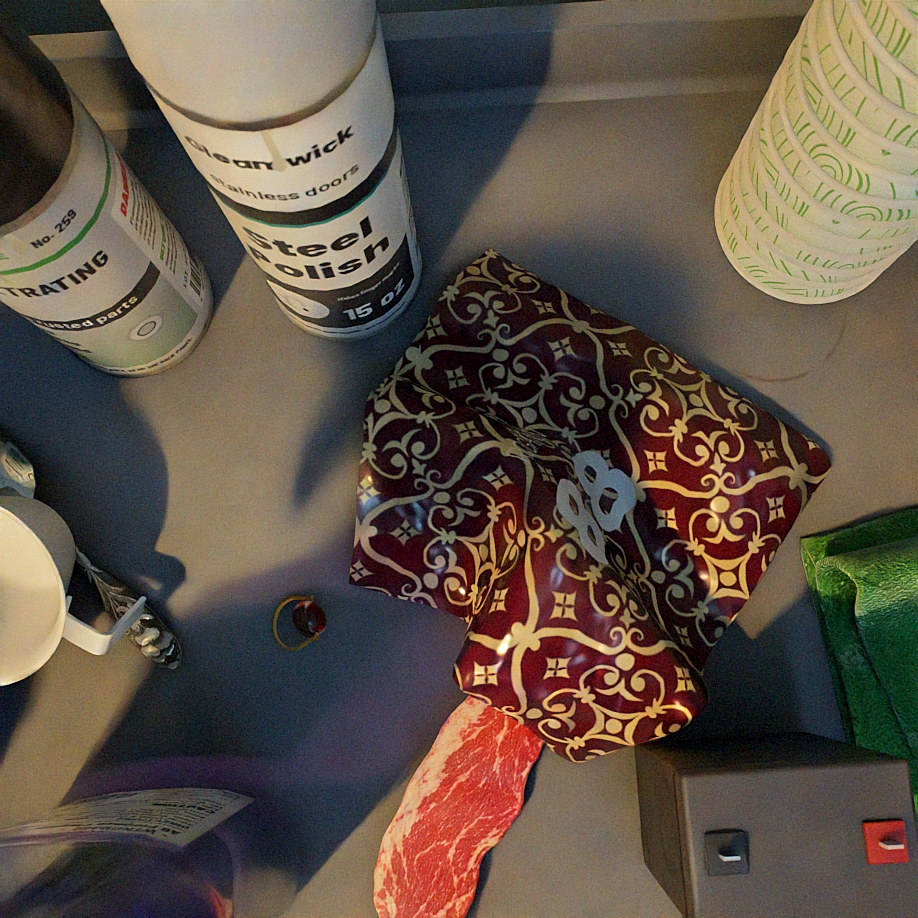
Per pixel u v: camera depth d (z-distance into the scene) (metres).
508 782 0.395
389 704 0.410
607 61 0.437
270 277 0.380
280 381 0.433
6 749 0.407
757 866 0.304
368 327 0.425
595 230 0.445
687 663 0.380
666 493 0.411
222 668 0.413
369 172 0.307
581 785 0.404
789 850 0.305
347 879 0.398
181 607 0.417
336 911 0.396
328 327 0.419
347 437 0.429
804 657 0.413
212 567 0.420
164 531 0.422
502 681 0.365
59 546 0.383
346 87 0.260
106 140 0.325
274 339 0.437
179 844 0.294
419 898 0.387
